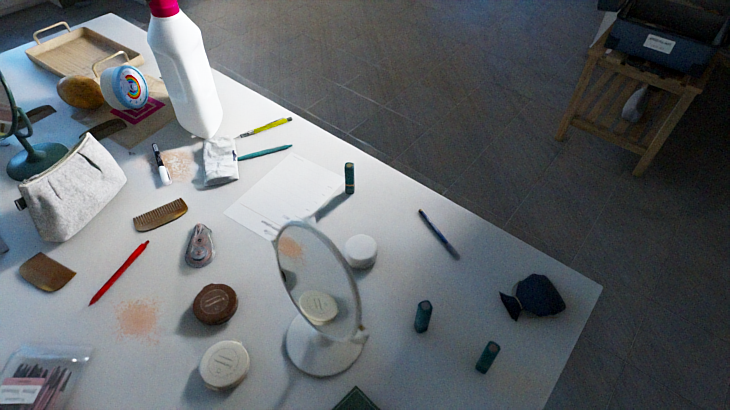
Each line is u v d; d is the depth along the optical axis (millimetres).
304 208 843
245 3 3117
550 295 701
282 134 988
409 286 736
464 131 2211
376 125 2223
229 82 1121
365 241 755
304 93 2392
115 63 1162
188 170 904
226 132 988
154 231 797
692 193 1966
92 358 638
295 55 2655
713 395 1367
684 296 1606
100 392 606
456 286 738
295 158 935
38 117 1004
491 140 2171
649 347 1469
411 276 749
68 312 685
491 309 711
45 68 1131
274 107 1054
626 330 1509
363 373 636
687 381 1395
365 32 2875
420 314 636
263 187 877
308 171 911
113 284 721
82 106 991
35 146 927
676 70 1723
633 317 1543
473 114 2308
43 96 1063
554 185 1974
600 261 1702
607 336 1493
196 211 831
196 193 862
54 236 747
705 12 1797
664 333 1505
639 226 1827
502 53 2743
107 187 815
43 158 894
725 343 1485
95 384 613
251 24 2907
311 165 923
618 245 1757
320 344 645
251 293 718
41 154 895
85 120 1003
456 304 715
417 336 677
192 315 689
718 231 1820
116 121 997
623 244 1761
